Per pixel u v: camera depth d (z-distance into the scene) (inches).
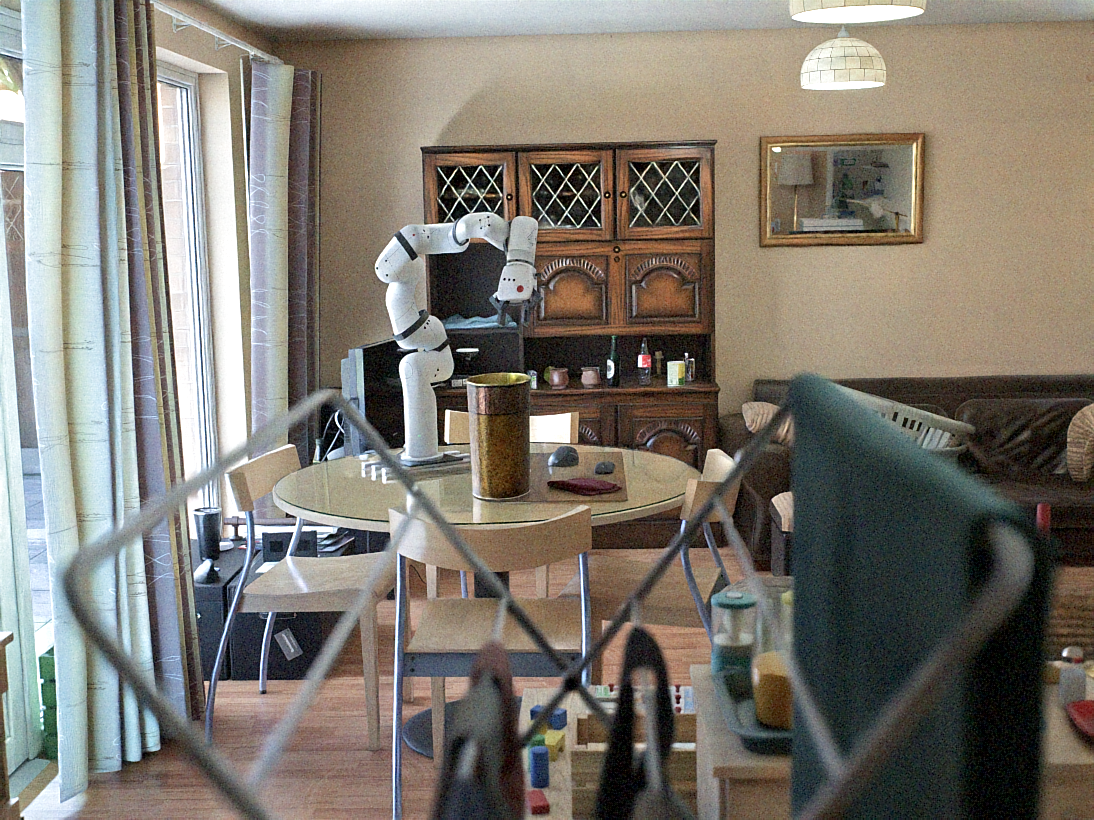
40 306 136.29
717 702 81.70
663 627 200.37
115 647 21.16
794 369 261.10
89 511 147.01
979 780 26.11
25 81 132.88
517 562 130.55
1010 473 243.91
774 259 258.38
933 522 24.96
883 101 253.76
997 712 25.11
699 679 85.74
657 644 39.45
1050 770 71.90
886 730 21.38
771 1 218.78
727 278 259.15
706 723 78.42
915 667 26.71
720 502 42.10
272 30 240.41
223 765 21.42
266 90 223.91
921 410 244.89
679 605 147.90
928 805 26.55
